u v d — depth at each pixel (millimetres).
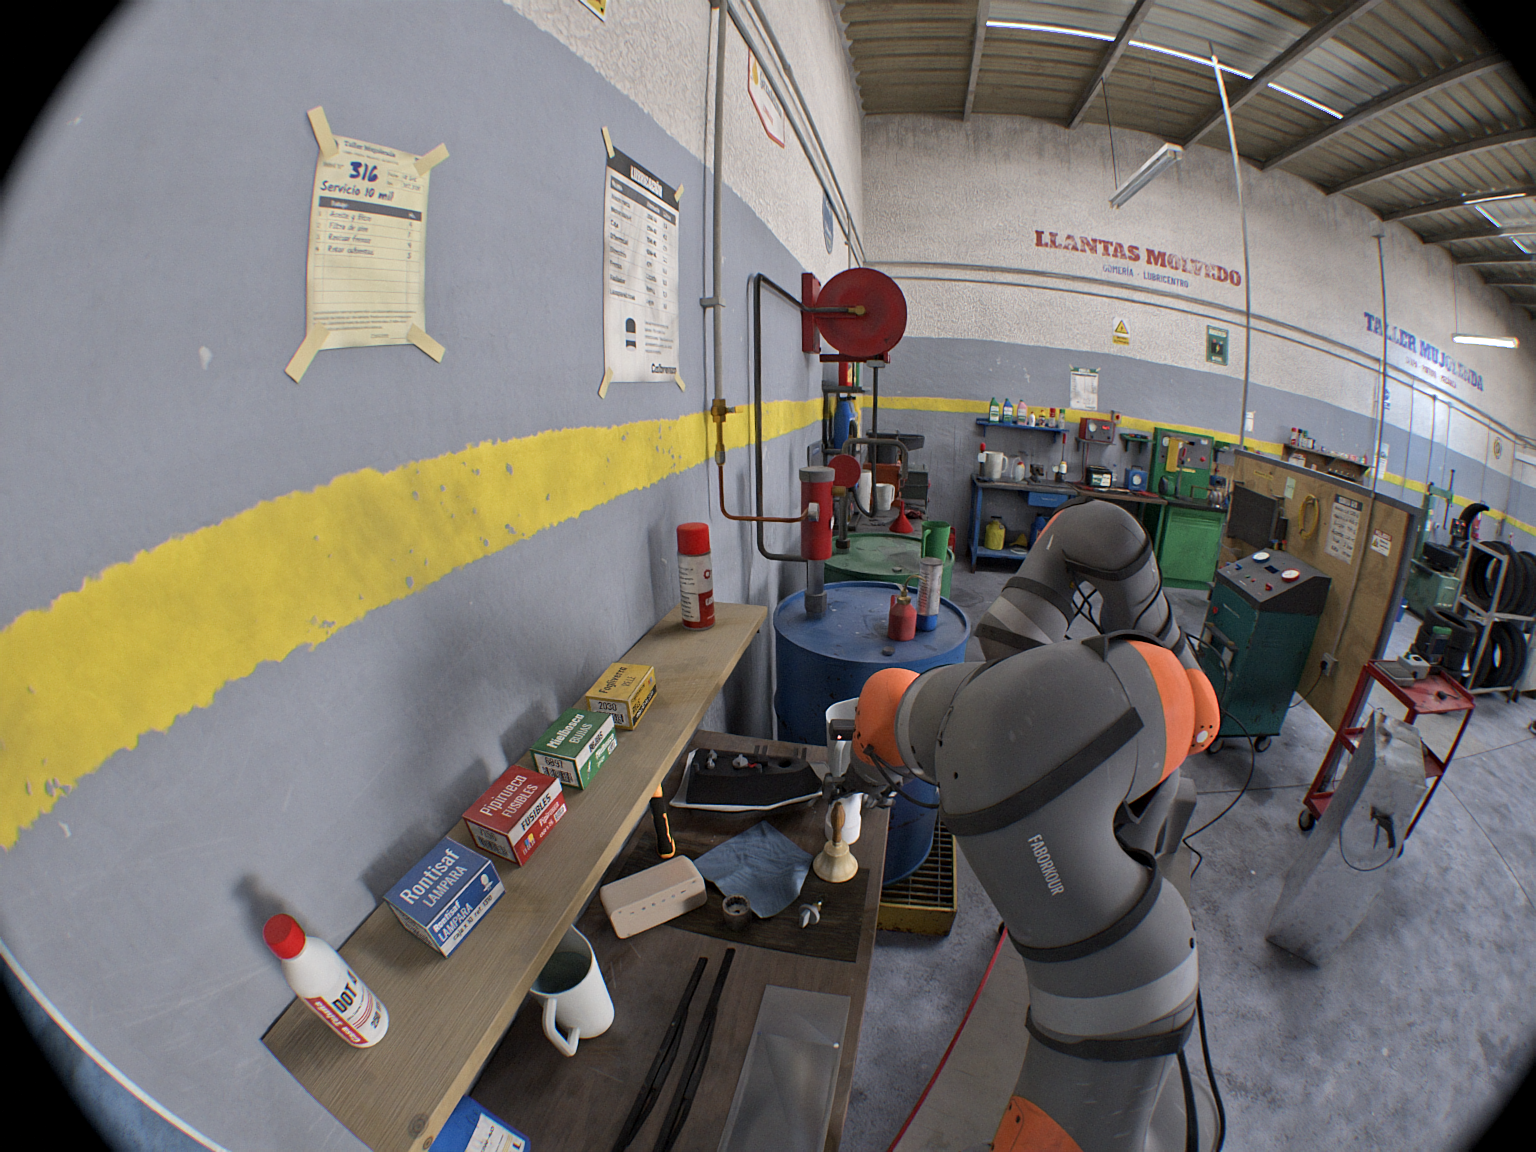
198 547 229
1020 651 798
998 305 4668
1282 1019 847
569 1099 458
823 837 985
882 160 4369
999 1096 524
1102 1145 185
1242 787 1976
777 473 1991
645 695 768
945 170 4277
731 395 1413
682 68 818
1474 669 1754
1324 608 1929
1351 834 948
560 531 732
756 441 1593
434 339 451
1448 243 2127
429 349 445
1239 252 3727
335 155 255
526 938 391
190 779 208
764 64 1252
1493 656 1913
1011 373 4872
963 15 2367
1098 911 259
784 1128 451
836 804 860
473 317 500
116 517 152
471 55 345
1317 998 840
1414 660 1210
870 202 4563
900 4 2327
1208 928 1323
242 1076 140
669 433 1062
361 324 354
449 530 518
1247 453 2721
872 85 3616
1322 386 3894
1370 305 3278
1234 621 2164
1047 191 4114
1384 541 1458
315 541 346
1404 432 3600
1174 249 3964
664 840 906
